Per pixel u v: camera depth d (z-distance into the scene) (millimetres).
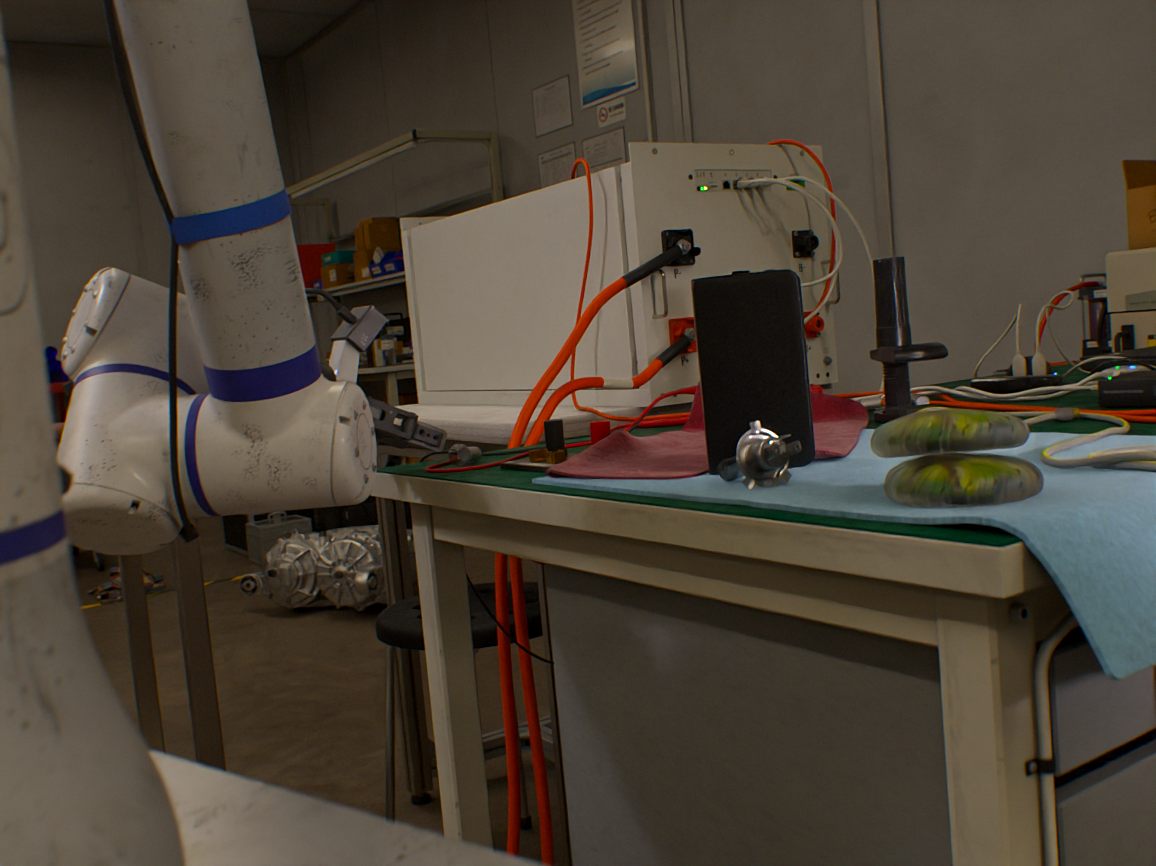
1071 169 3225
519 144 5651
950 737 654
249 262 822
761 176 1742
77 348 930
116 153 7487
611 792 1048
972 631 633
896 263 1201
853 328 3975
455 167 6226
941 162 3587
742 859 903
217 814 396
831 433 1109
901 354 1164
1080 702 672
